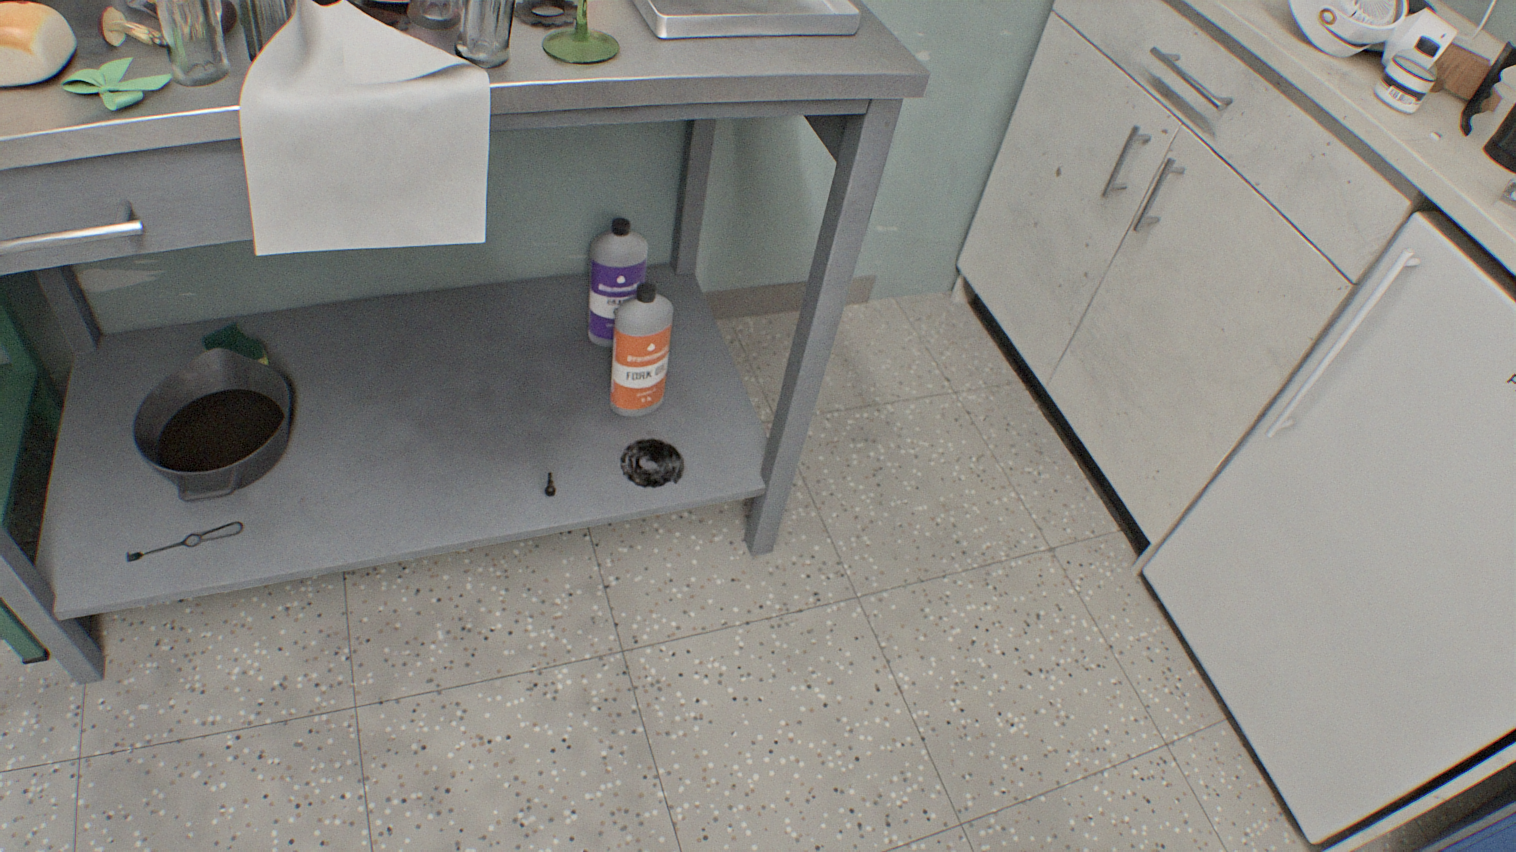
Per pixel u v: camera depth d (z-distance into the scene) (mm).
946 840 1249
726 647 1406
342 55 742
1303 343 1182
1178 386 1426
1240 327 1285
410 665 1302
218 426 1286
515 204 1534
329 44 747
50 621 1062
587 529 1511
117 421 1284
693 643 1402
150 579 1126
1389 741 1115
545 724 1278
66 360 1425
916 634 1472
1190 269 1361
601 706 1310
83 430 1262
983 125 1742
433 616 1361
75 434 1255
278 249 777
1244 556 1340
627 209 1623
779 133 1605
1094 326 1599
